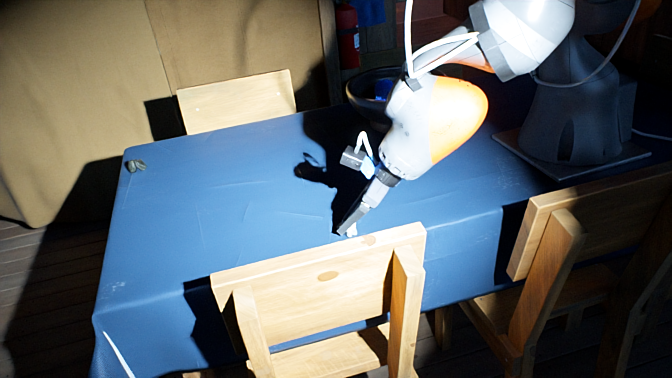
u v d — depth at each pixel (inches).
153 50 88.84
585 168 45.19
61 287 86.49
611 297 48.96
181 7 86.65
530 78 65.70
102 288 38.44
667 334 65.90
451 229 41.45
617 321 48.94
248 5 89.52
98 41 86.46
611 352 50.90
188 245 42.26
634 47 136.22
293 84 98.89
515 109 58.25
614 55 145.86
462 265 43.95
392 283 37.01
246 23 90.88
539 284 40.02
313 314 37.28
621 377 51.75
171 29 87.86
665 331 66.33
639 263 44.36
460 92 32.31
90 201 97.17
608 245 42.42
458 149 51.58
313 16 93.33
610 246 42.64
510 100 60.51
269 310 35.38
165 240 43.21
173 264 40.29
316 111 63.30
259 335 32.39
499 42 29.13
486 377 63.17
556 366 63.52
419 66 32.46
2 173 88.81
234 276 32.53
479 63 30.65
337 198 46.08
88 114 91.89
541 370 63.25
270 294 34.18
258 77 65.87
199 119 65.81
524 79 65.61
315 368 45.14
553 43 29.24
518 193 43.69
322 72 99.33
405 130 33.92
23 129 87.67
